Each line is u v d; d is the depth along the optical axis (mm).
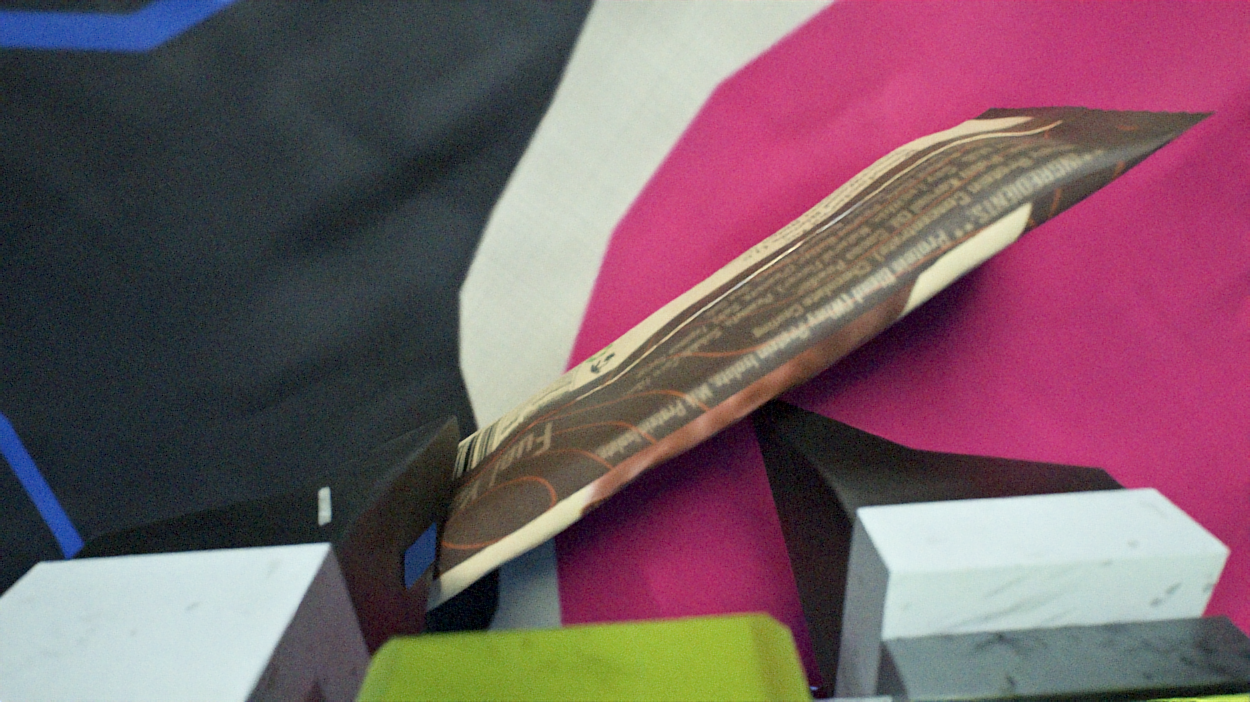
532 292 165
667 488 186
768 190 155
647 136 151
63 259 163
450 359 172
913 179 112
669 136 151
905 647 74
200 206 158
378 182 155
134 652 68
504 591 200
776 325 109
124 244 162
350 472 109
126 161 154
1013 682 69
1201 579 72
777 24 142
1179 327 166
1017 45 143
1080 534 74
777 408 130
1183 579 72
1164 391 173
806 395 174
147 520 192
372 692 50
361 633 88
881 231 108
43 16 143
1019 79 145
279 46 145
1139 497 79
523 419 148
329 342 171
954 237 100
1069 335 167
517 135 151
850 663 87
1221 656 70
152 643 69
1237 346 168
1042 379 172
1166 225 156
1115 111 108
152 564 80
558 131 150
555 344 170
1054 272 161
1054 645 73
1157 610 74
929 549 74
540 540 122
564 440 125
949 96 147
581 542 193
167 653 67
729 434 179
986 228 99
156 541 88
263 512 94
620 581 198
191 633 70
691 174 154
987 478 88
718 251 160
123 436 182
